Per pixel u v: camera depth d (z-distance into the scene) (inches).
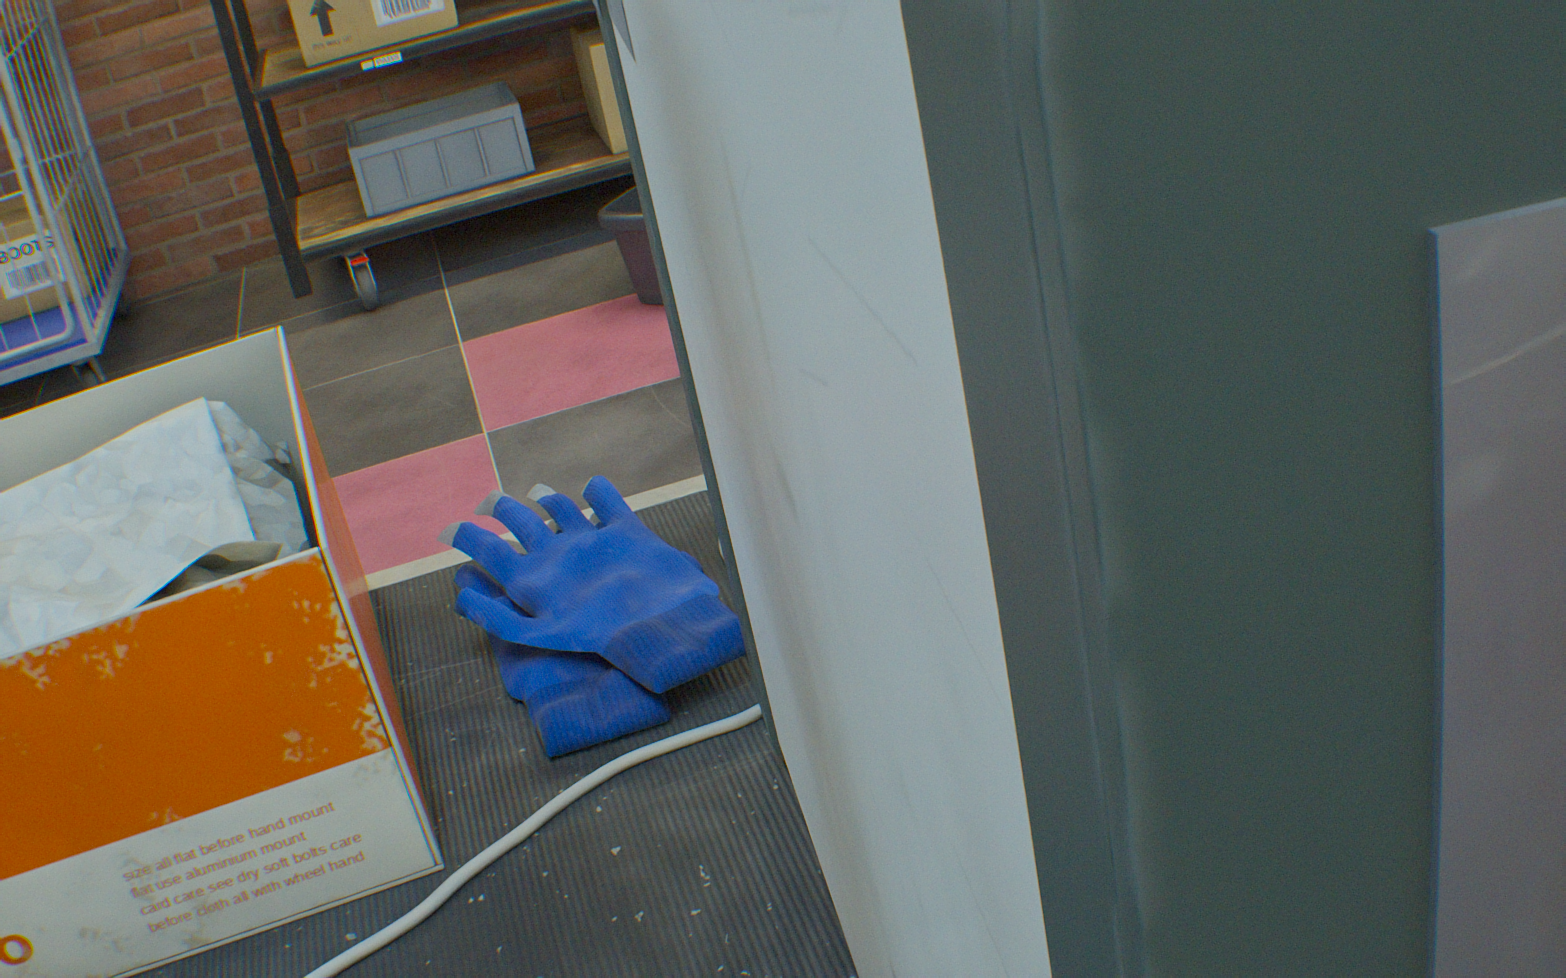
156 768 25.58
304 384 138.41
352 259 149.22
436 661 34.15
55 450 33.92
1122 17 3.81
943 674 8.44
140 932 26.54
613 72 23.58
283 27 163.49
